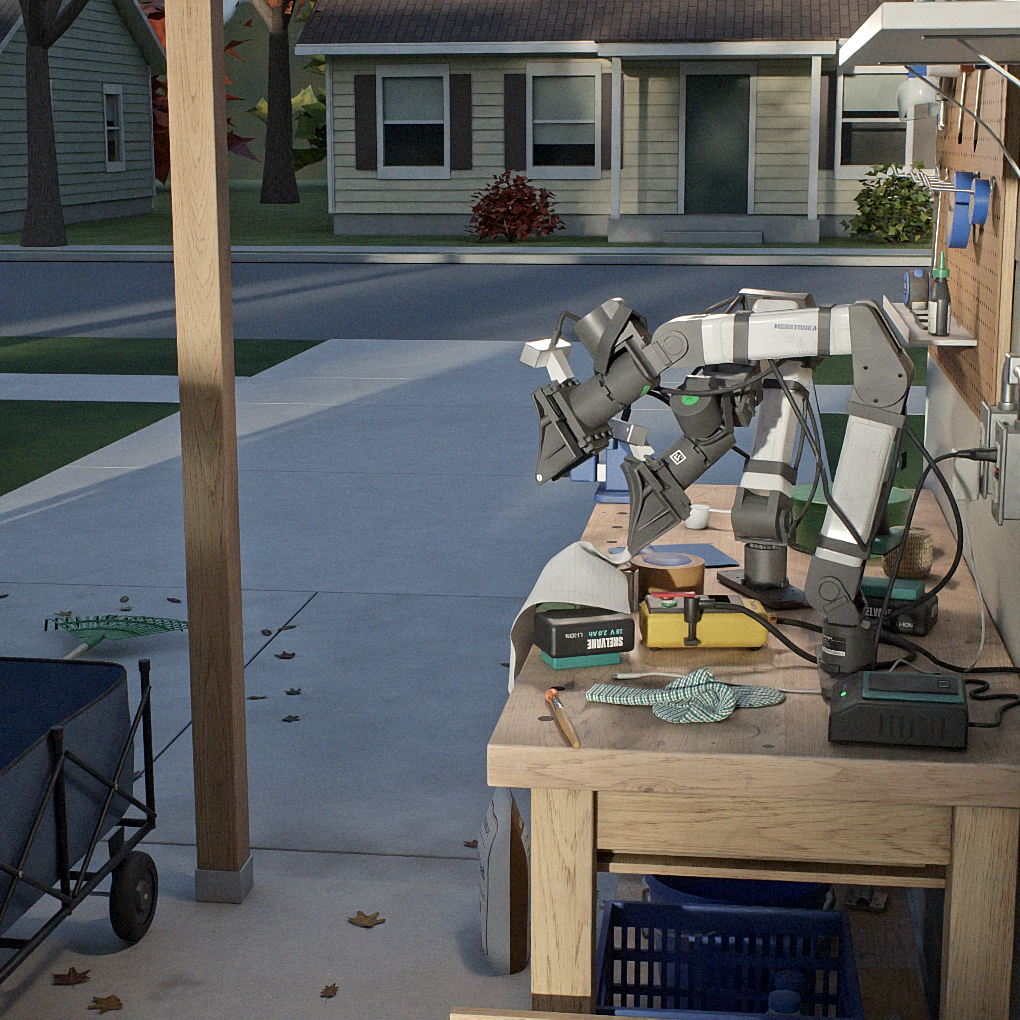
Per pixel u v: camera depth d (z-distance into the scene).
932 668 2.366
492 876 3.535
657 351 2.276
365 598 6.429
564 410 2.348
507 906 3.526
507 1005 3.427
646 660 2.407
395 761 4.761
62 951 3.660
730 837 2.123
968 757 2.029
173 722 5.082
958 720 2.033
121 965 3.597
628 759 2.061
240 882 3.874
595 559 2.466
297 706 5.221
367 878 4.014
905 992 2.842
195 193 3.607
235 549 3.792
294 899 3.905
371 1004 3.433
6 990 3.493
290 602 6.378
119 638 5.690
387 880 4.003
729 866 2.186
